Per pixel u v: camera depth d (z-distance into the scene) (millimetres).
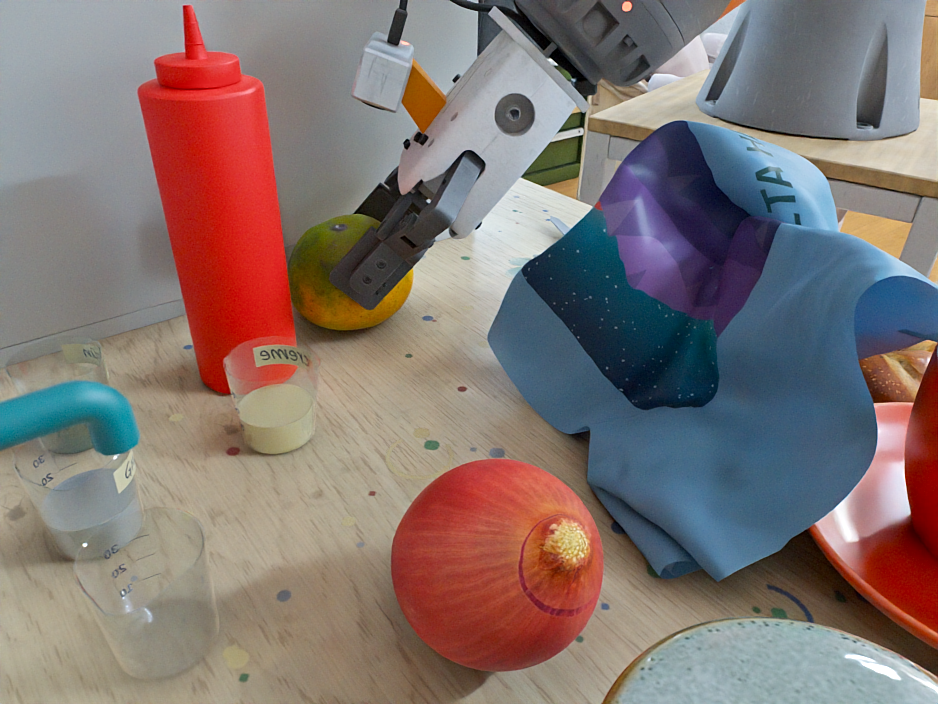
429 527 222
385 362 419
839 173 668
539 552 207
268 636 261
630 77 375
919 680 165
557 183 3315
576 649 259
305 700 241
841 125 723
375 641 260
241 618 268
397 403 385
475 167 369
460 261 540
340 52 450
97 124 382
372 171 504
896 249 2738
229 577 284
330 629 264
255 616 268
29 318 403
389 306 429
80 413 106
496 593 208
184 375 403
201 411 375
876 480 323
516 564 208
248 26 409
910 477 278
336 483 331
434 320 462
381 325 456
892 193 650
